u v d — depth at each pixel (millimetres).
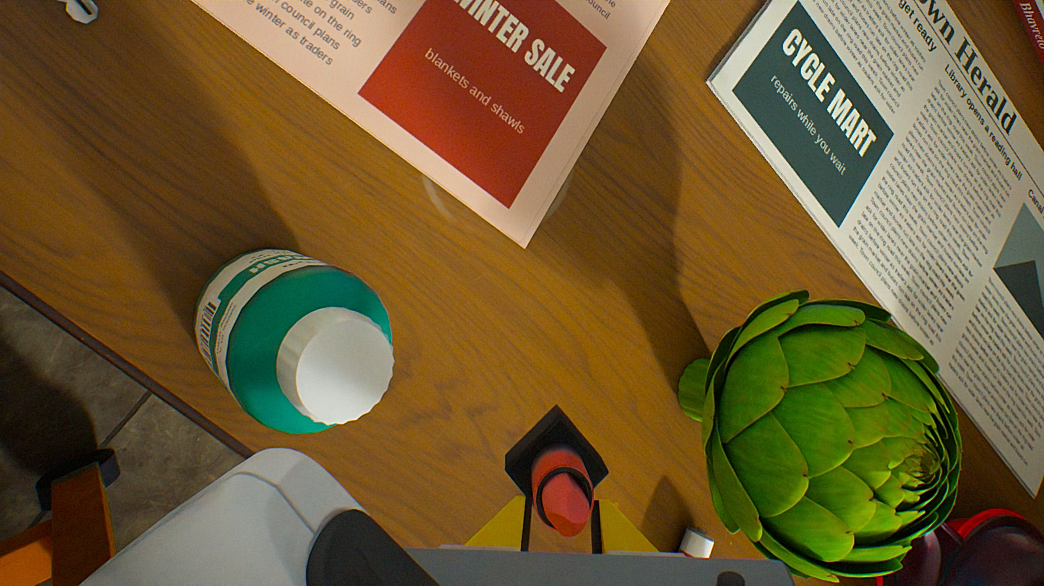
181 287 317
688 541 415
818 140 500
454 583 179
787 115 489
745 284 463
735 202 465
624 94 433
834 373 328
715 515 436
